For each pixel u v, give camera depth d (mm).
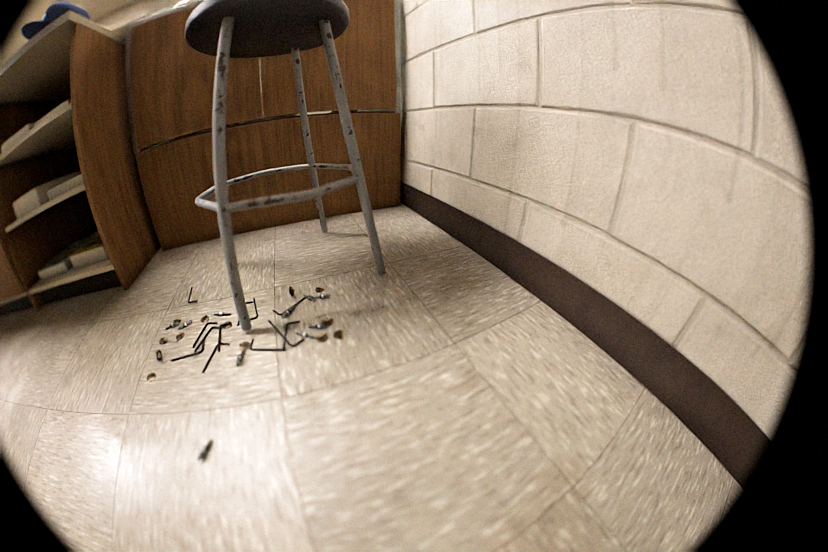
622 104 231
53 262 400
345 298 533
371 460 240
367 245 755
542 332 410
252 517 155
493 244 615
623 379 273
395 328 451
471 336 423
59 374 204
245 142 738
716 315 131
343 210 996
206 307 489
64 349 264
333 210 979
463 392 323
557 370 328
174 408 261
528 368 344
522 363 355
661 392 204
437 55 621
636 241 268
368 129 884
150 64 450
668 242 213
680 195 182
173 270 632
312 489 201
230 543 117
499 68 441
